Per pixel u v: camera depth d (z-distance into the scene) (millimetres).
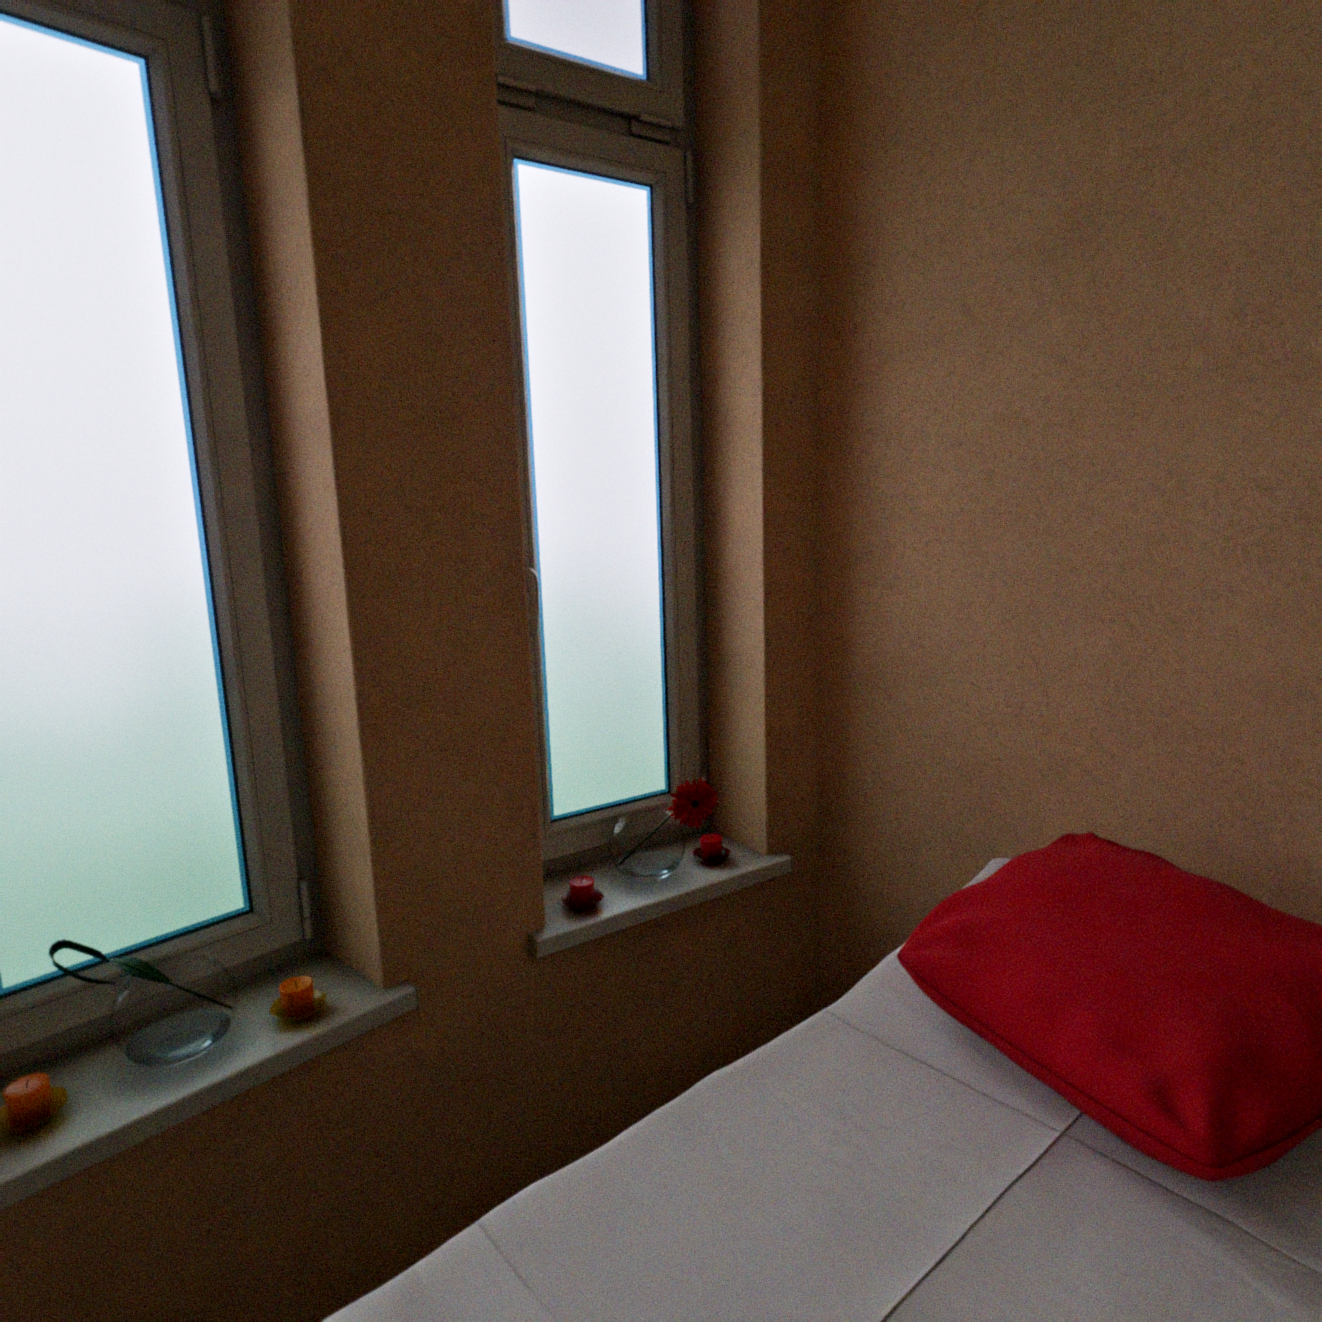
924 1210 838
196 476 1280
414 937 1391
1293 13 1096
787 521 1744
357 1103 1356
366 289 1226
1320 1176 846
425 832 1383
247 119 1247
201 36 1211
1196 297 1217
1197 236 1206
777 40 1582
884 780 1746
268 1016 1301
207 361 1256
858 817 1811
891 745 1721
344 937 1440
